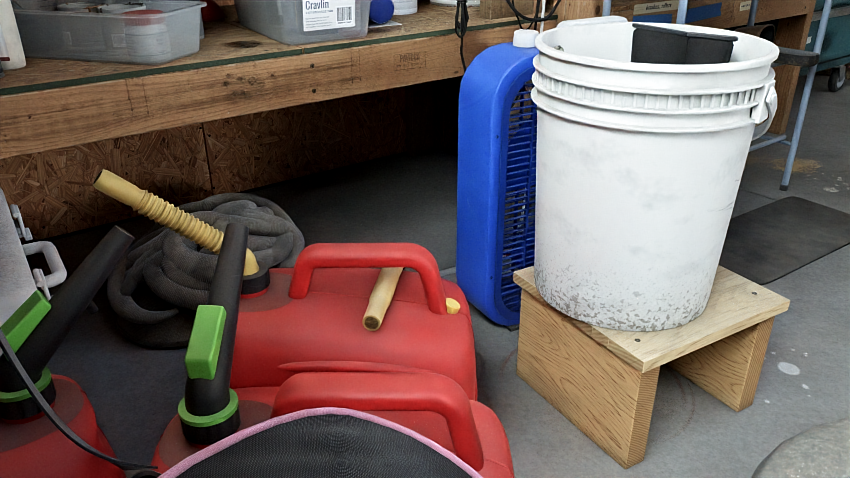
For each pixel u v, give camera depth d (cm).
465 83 114.5
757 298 102.6
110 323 134.0
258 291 89.4
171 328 125.0
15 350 66.3
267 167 194.3
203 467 35.7
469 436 64.5
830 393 113.9
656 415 109.3
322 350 83.7
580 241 91.7
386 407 62.9
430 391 63.0
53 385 70.5
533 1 154.7
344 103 201.7
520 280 109.2
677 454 101.7
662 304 92.7
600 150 84.5
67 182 164.4
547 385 111.2
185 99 112.6
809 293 142.6
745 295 103.4
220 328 64.5
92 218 170.8
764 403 111.8
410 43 134.6
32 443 66.4
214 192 187.6
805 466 45.8
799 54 167.2
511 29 148.6
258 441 39.4
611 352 95.4
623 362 93.7
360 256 87.4
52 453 66.0
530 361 113.9
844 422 50.3
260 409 70.3
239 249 69.5
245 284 88.3
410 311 90.5
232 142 185.5
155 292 121.6
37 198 161.8
